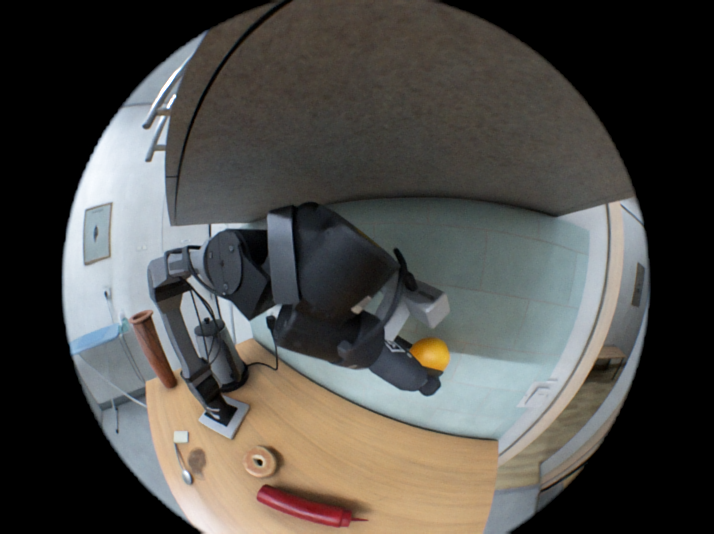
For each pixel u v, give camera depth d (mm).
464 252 230
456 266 242
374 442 293
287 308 119
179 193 124
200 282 124
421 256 269
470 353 248
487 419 229
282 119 68
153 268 132
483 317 229
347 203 320
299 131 86
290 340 102
